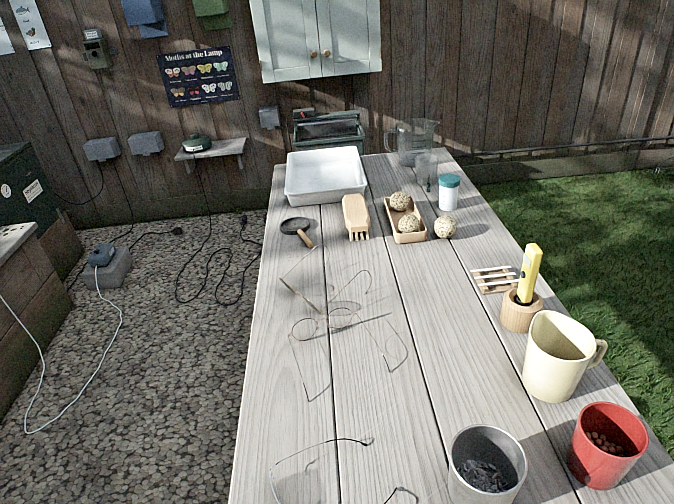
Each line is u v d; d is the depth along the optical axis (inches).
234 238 102.22
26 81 91.39
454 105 101.72
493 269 34.41
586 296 75.47
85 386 67.71
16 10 83.16
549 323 25.69
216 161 105.61
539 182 112.85
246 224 107.28
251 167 107.15
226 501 51.20
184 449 57.49
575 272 81.21
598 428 21.57
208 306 82.27
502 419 24.11
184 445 58.00
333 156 56.17
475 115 103.42
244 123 100.73
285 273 37.49
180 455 56.78
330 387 27.08
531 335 24.00
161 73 92.82
